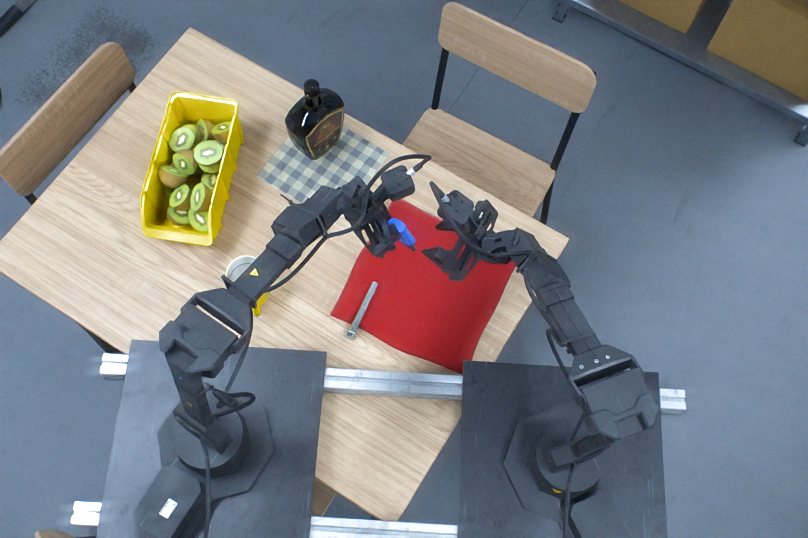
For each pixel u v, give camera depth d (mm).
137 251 1840
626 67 2930
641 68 2930
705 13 2872
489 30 1993
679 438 2465
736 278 2652
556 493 1584
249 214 1878
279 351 1717
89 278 1815
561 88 2018
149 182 1774
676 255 2676
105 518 1592
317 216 1391
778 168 2798
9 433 2429
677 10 2773
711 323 2596
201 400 1376
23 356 2513
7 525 2338
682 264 2666
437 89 2256
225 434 1492
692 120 2858
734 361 2554
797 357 2562
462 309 1806
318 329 1785
